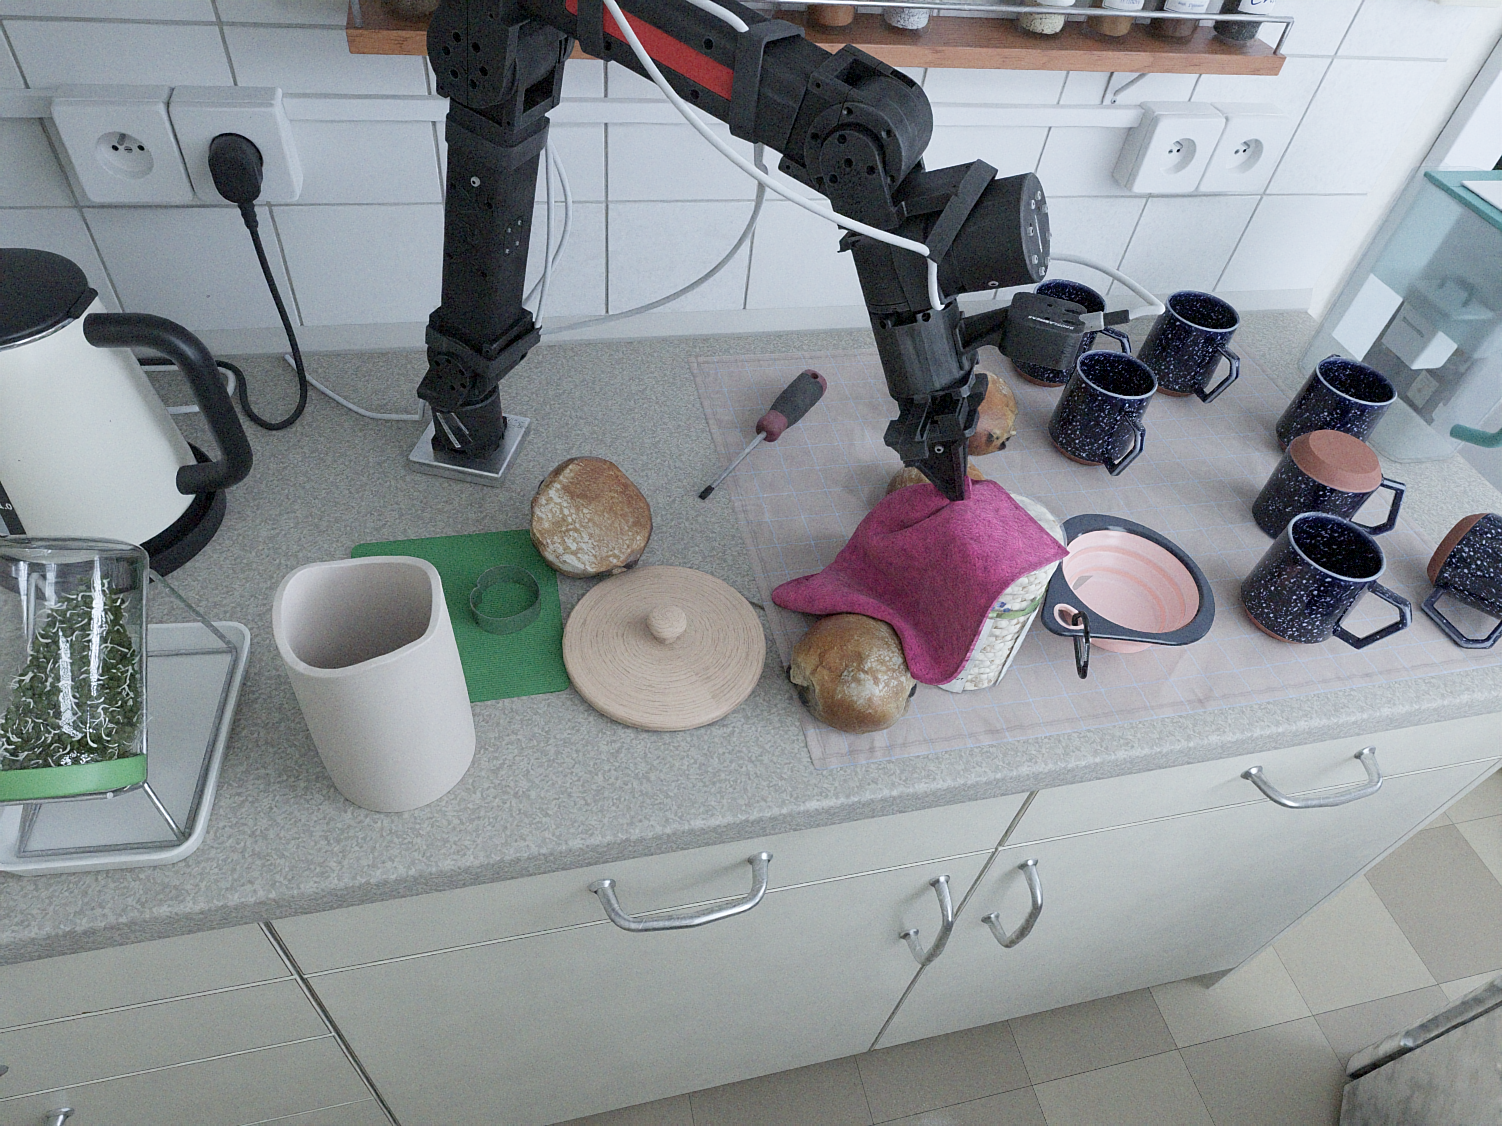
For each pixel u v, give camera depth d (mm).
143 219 861
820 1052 1282
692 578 813
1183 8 879
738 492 912
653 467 924
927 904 958
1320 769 934
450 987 836
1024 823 862
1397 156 1140
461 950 785
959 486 686
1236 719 793
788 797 700
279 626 559
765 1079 1395
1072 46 869
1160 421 1063
